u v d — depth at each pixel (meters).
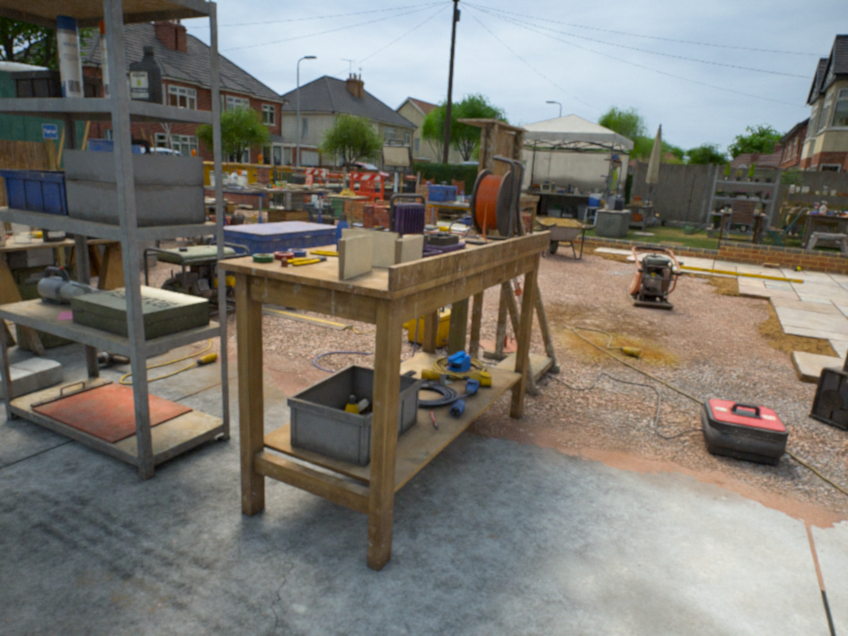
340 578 1.613
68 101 1.815
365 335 3.974
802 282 7.160
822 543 1.915
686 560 1.785
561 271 7.290
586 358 3.766
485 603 1.554
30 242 3.052
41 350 3.174
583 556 1.774
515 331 3.042
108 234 1.856
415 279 1.477
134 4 1.995
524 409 2.870
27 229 4.743
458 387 2.454
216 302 4.613
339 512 1.921
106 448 2.115
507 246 2.082
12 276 3.186
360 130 30.822
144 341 1.931
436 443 1.935
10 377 2.404
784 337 4.522
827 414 2.924
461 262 1.728
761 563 1.793
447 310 3.846
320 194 8.061
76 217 2.015
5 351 2.369
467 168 19.495
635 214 14.477
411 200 11.293
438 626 1.465
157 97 1.906
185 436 2.205
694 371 3.621
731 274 7.505
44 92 2.105
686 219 16.275
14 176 2.158
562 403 2.982
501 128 3.168
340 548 1.740
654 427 2.753
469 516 1.945
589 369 3.539
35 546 1.662
